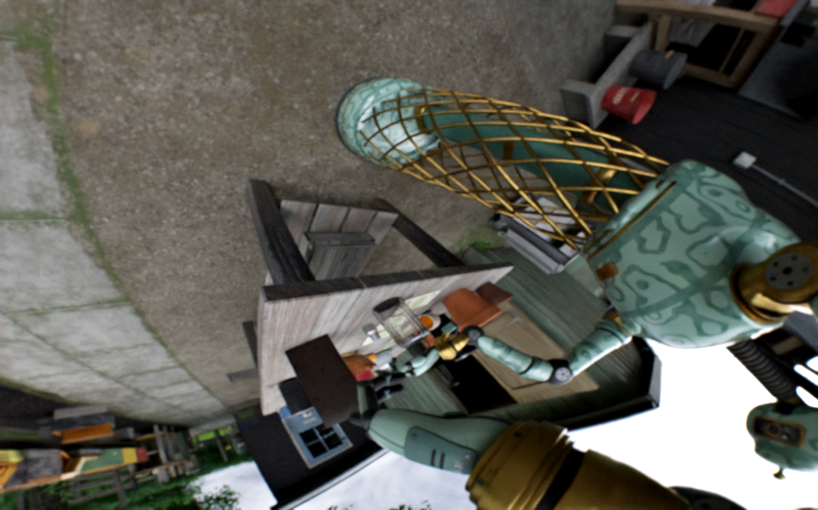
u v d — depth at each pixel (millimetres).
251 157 636
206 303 1069
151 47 232
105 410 1112
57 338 572
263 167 691
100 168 369
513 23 519
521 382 1958
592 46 711
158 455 2242
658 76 624
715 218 168
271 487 2575
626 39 589
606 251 290
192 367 1516
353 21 389
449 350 429
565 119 344
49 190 303
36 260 371
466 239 2182
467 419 99
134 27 176
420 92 568
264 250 493
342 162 848
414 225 994
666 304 209
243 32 308
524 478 54
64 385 746
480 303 565
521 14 486
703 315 167
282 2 278
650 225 227
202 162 553
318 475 3114
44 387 637
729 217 157
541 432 72
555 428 75
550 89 933
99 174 377
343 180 931
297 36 375
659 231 217
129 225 544
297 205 668
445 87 724
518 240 1817
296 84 501
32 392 582
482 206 1774
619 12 514
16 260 319
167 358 1228
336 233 858
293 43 389
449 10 428
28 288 388
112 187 427
